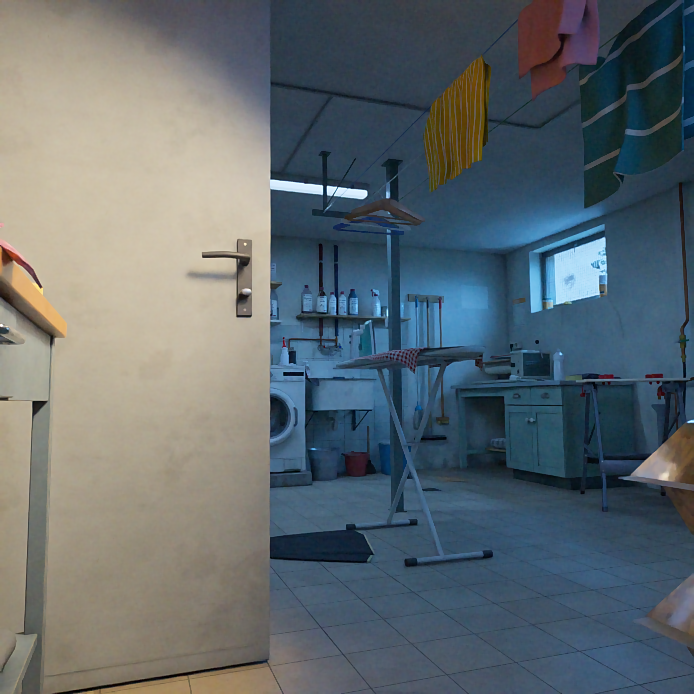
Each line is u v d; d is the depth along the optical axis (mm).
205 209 1594
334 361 5552
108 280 1500
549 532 3024
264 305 1626
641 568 2383
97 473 1456
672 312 4320
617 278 4817
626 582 2205
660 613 450
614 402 4573
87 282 1483
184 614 1496
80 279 1478
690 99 1654
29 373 1005
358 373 5621
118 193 1524
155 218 1549
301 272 5528
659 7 1690
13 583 1380
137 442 1492
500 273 6246
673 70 1673
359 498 4098
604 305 4944
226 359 1581
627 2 2292
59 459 1431
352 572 2355
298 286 5508
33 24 1490
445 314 5992
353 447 5557
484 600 2019
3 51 1463
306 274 5543
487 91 1951
